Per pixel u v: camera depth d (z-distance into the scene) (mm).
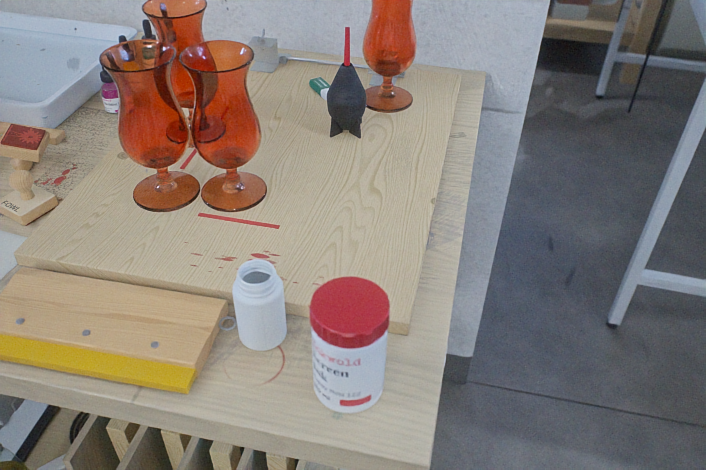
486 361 1724
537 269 2003
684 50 3174
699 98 1363
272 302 586
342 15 1099
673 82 2994
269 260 696
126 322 623
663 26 3123
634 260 1653
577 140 2589
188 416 571
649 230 1584
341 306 522
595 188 2339
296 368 609
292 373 605
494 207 1285
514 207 2244
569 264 2024
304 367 610
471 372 1695
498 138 1184
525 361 1726
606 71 2773
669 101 2852
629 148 2550
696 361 1736
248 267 600
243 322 601
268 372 605
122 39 964
